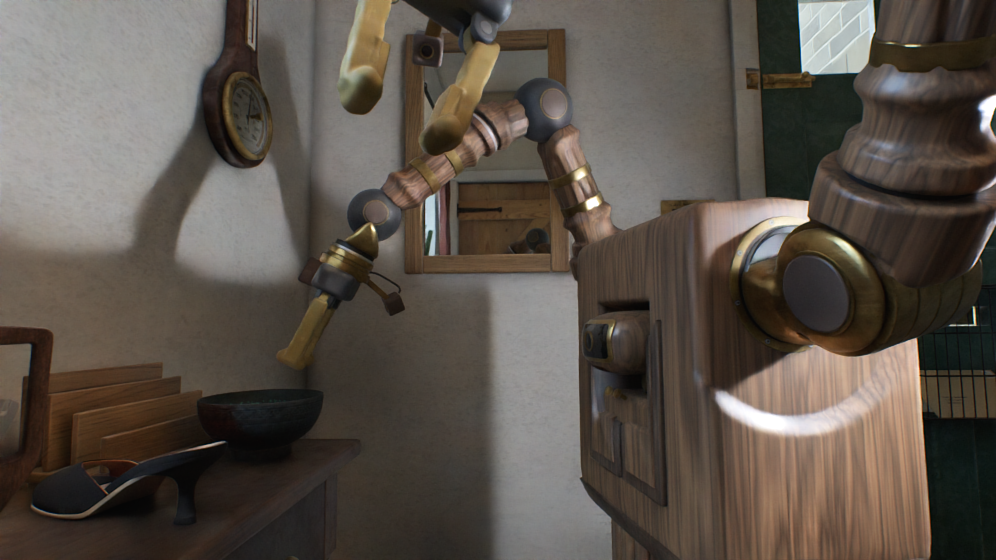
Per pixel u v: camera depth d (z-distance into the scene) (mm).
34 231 669
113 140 798
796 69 1469
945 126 311
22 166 655
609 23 1505
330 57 1538
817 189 376
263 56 1249
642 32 1498
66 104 718
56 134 702
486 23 363
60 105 709
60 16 711
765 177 1451
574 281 1449
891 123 326
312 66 1529
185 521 452
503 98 1485
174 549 404
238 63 1084
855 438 479
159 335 889
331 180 1507
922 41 296
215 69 1035
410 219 1456
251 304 1180
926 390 1253
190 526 450
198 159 1000
